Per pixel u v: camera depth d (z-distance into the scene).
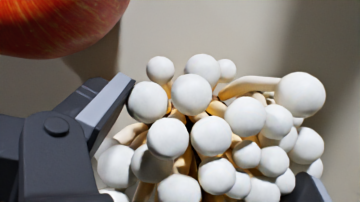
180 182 0.080
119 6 0.087
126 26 0.132
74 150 0.052
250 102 0.083
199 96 0.084
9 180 0.053
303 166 0.115
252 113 0.082
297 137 0.103
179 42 0.140
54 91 0.137
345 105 0.174
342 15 0.151
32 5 0.066
